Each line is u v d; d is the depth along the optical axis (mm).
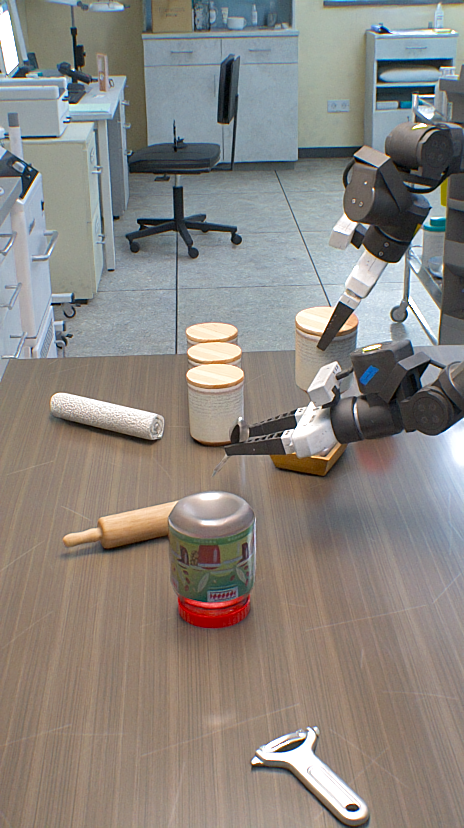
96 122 5049
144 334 4479
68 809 1030
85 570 1419
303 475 1657
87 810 1029
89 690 1193
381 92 7729
